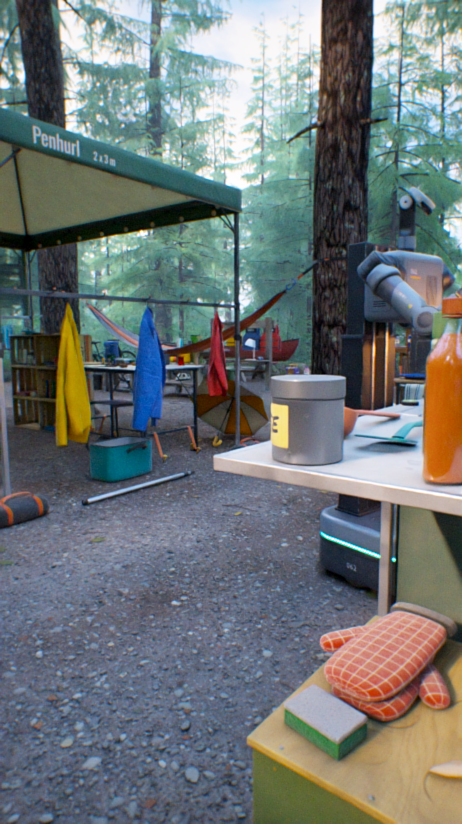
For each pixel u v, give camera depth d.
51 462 4.233
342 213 4.181
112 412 4.347
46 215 5.531
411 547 1.150
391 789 0.666
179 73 22.678
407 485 0.556
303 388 0.632
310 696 0.788
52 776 1.193
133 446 3.639
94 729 1.333
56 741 1.297
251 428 5.286
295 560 2.346
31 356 5.745
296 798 0.718
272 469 0.647
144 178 3.487
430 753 0.723
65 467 4.076
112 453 3.587
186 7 22.101
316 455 0.643
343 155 4.123
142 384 3.552
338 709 0.760
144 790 1.156
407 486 0.553
